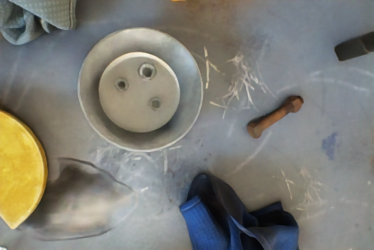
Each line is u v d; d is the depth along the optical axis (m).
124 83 0.373
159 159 0.396
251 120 0.426
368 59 0.473
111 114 0.369
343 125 0.462
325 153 0.454
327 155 0.455
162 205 0.396
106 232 0.380
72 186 0.370
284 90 0.439
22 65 0.359
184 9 0.405
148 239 0.392
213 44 0.414
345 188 0.461
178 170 0.402
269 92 0.433
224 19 0.418
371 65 0.474
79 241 0.372
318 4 0.453
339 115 0.460
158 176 0.395
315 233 0.449
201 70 0.410
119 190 0.383
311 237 0.447
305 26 0.448
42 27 0.339
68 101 0.371
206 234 0.375
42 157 0.341
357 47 0.421
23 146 0.333
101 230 0.378
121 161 0.385
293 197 0.441
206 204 0.400
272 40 0.435
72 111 0.372
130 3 0.389
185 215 0.384
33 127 0.361
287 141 0.439
